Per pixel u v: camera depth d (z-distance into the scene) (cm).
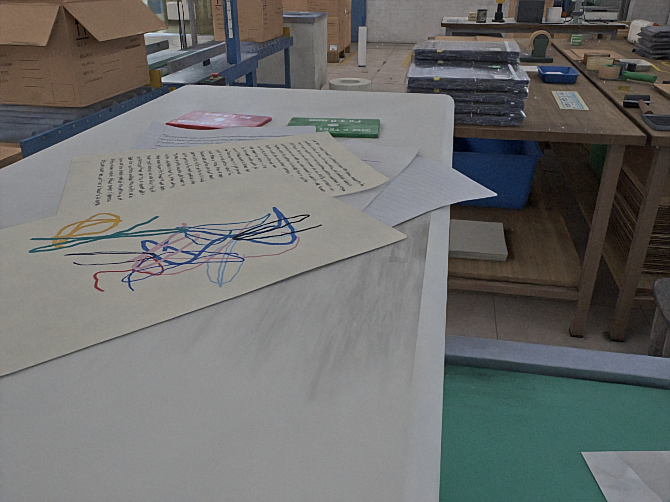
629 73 248.3
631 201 224.8
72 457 18.7
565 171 316.4
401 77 680.0
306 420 20.1
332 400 21.0
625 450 63.3
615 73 253.9
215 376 22.2
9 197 38.9
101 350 23.7
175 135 51.9
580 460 62.0
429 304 27.0
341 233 33.3
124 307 26.5
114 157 46.3
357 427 19.8
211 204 36.9
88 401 21.0
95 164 44.9
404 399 21.0
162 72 331.4
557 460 62.0
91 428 19.8
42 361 22.9
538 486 58.9
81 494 17.4
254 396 21.2
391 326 25.2
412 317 25.9
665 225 206.2
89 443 19.2
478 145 310.7
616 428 66.2
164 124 53.2
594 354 76.5
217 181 40.8
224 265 30.0
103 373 22.4
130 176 42.2
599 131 179.4
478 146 310.9
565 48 343.5
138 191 39.3
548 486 58.9
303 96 67.6
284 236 32.9
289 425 19.9
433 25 932.6
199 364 22.9
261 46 443.5
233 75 360.8
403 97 67.0
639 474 60.3
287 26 528.1
